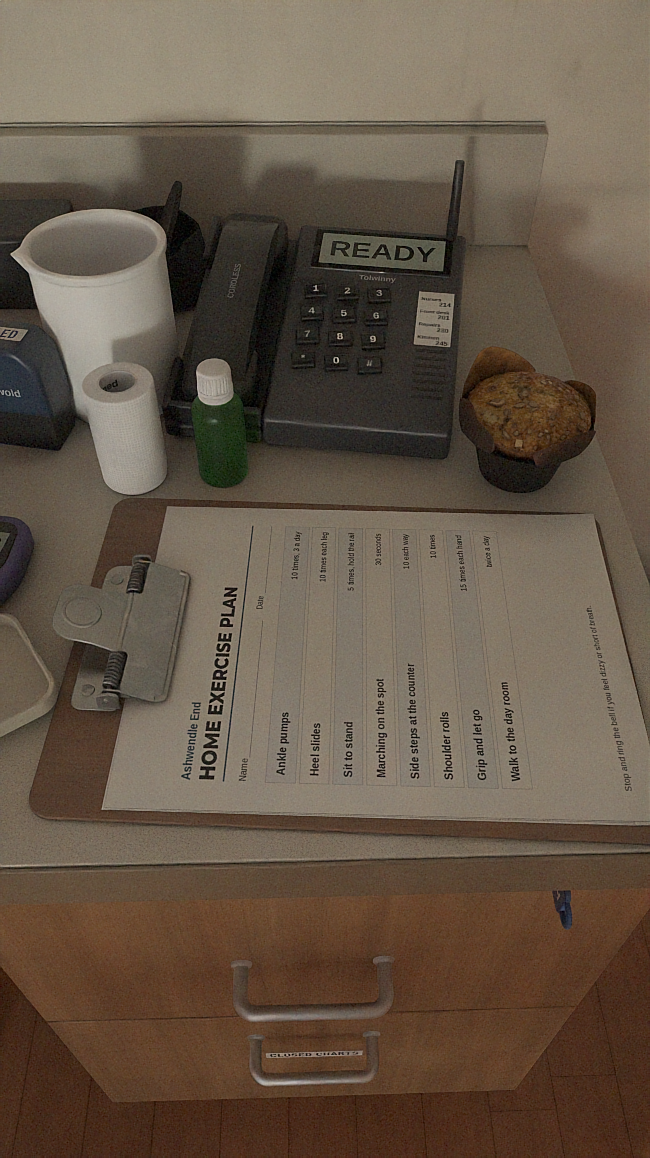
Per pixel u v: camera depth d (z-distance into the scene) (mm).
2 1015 1056
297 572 536
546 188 794
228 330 603
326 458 612
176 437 625
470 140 739
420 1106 997
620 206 808
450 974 622
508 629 508
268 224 665
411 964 603
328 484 594
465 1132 980
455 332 631
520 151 747
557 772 447
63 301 558
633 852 424
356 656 494
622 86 731
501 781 443
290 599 521
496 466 574
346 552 547
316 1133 979
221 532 558
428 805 434
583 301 881
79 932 541
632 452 1032
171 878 423
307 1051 768
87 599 496
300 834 428
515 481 577
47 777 444
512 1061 818
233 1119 987
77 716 468
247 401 602
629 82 728
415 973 618
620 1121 989
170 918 528
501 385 574
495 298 751
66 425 617
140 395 535
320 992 644
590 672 488
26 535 536
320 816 431
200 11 681
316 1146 970
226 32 692
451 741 458
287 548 549
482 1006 683
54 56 701
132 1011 666
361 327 635
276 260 659
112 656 477
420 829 427
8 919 522
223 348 599
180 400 623
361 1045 759
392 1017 698
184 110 735
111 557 544
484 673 487
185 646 498
